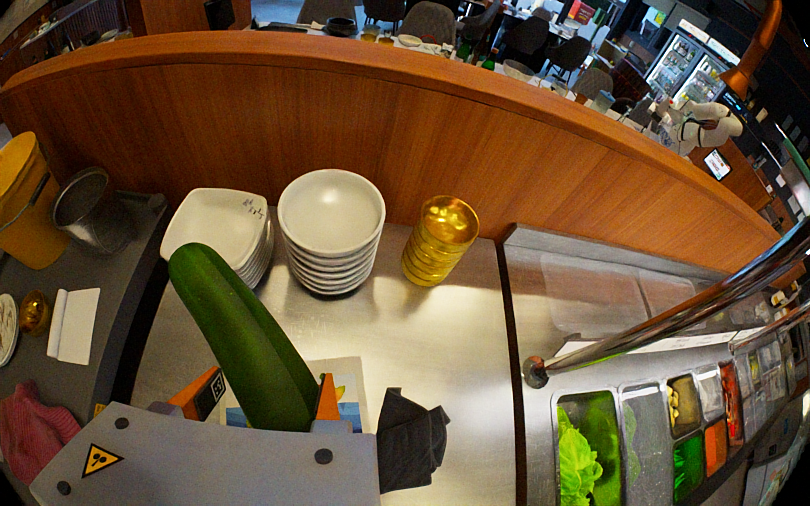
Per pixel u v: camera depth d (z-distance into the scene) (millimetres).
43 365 256
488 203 510
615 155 386
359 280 460
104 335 328
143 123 362
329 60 305
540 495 330
